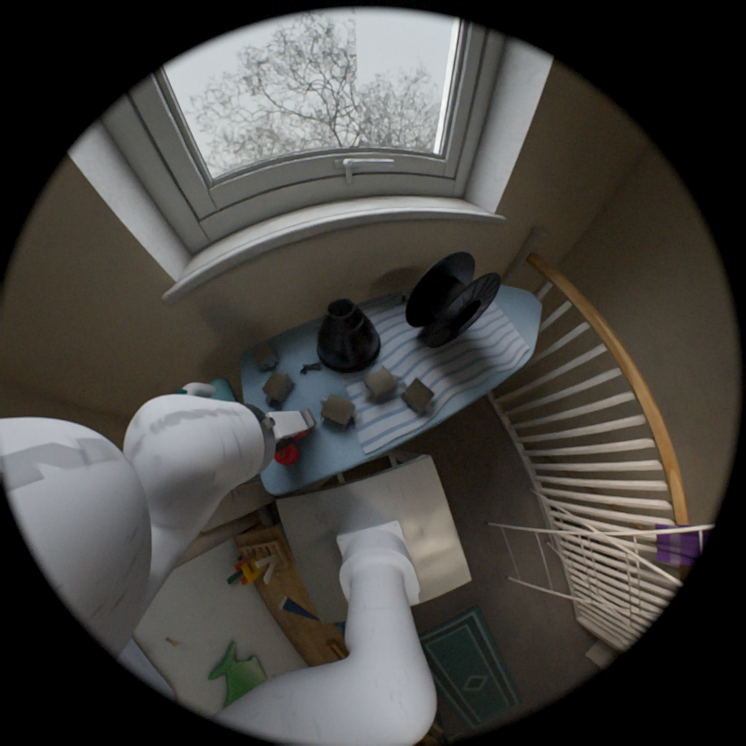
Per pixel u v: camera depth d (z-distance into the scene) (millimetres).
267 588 440
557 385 1162
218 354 412
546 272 469
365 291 483
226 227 252
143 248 119
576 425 1020
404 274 477
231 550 480
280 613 380
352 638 65
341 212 258
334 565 230
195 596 205
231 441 87
